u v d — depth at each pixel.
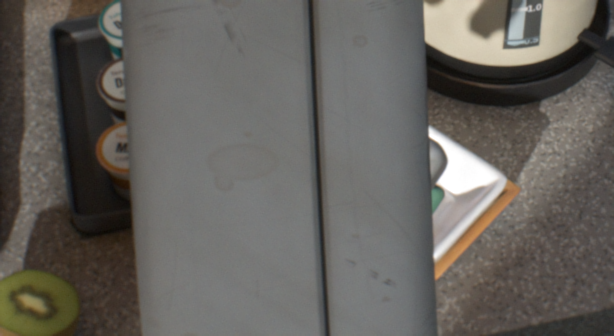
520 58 0.854
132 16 0.172
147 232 0.172
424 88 0.182
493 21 0.829
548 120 0.866
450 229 0.737
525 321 0.745
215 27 0.170
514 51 0.847
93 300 0.733
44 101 0.846
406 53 0.176
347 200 0.173
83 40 0.886
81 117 0.833
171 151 0.170
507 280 0.766
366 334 0.174
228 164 0.171
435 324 0.183
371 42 0.174
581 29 0.874
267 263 0.172
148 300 0.173
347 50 0.173
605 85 0.893
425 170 0.181
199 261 0.170
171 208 0.170
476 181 0.775
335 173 0.173
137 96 0.172
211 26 0.170
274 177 0.172
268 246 0.172
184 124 0.170
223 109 0.171
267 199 0.172
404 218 0.176
